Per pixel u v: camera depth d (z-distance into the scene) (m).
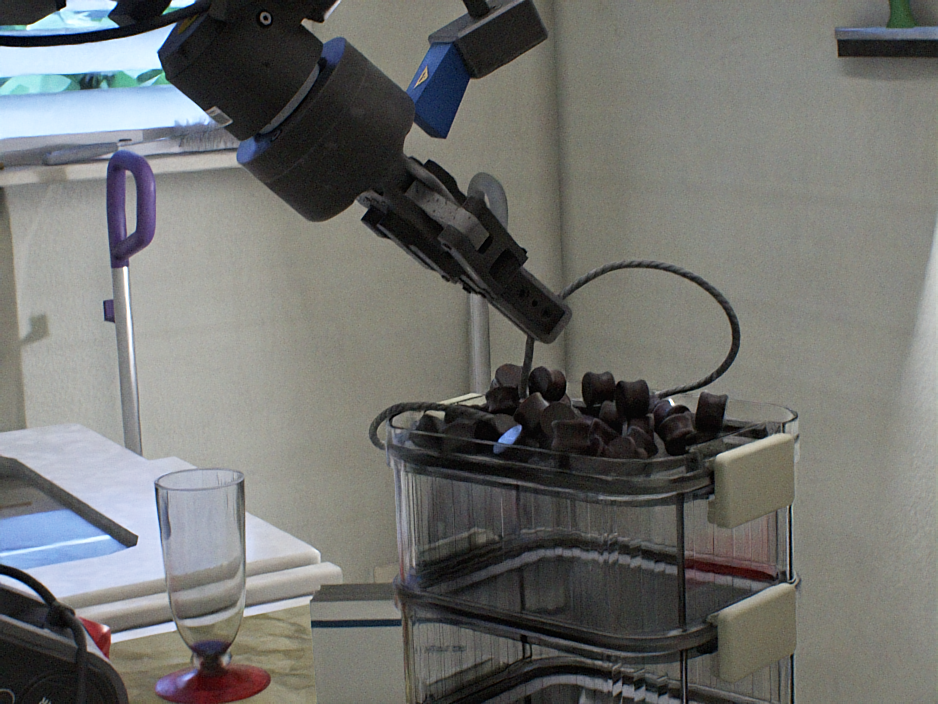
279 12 0.877
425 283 3.113
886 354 2.549
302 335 3.023
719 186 2.822
